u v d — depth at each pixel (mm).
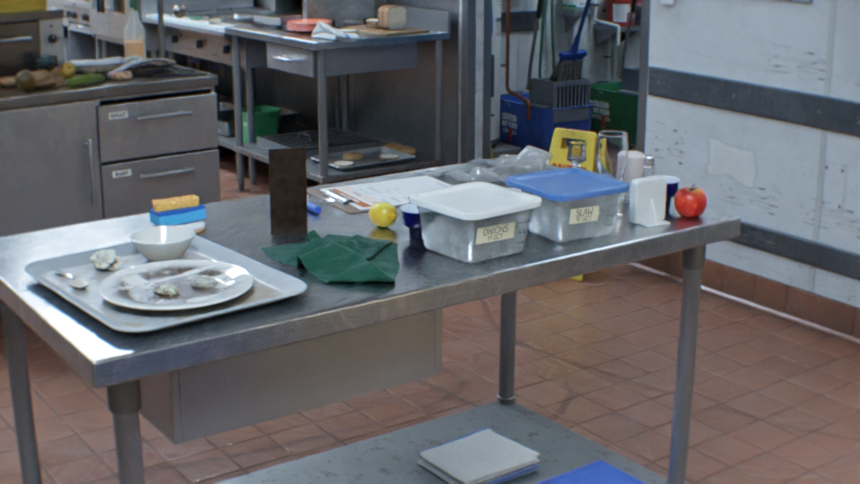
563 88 6731
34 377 3958
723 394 3838
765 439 3507
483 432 2902
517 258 2196
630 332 4408
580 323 4499
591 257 2247
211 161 4585
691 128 4812
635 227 2404
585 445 2907
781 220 4506
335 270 2105
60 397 3800
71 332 1813
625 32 7783
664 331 4414
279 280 2032
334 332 1939
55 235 2344
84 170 4286
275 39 5835
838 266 4289
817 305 4412
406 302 2012
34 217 4212
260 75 7790
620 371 4039
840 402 3760
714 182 4758
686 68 4778
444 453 2801
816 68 4249
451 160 6204
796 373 4002
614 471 2769
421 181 2769
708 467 3338
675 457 2646
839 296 4333
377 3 6416
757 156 4552
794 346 4250
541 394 3853
